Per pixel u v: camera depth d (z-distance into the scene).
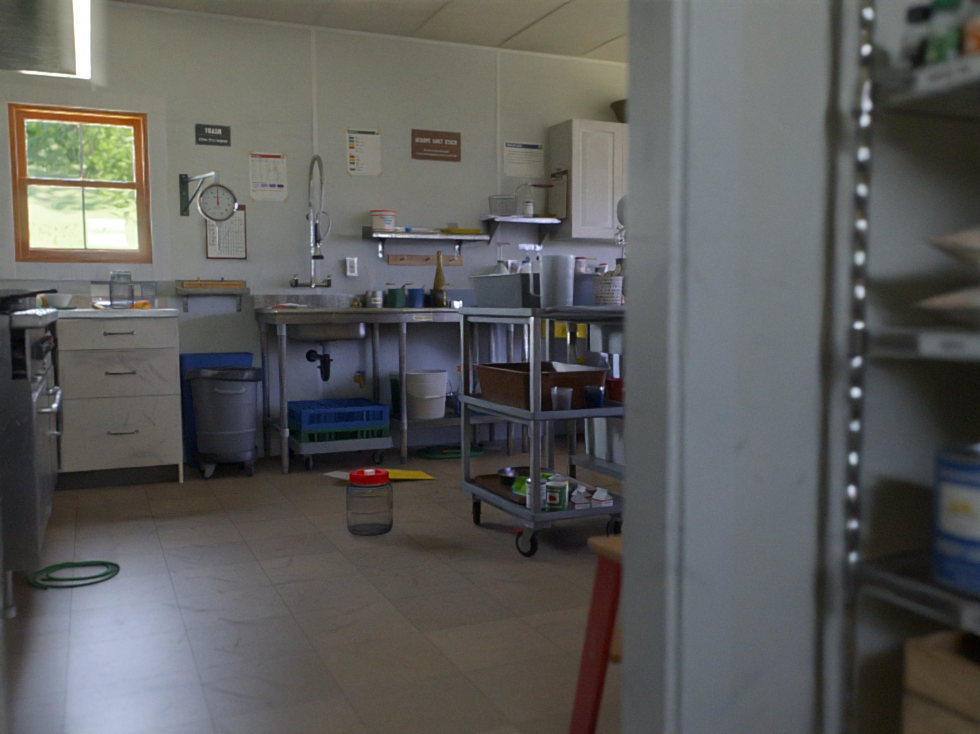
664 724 1.343
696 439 1.306
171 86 5.111
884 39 1.417
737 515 1.367
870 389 1.459
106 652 2.428
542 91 6.051
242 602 2.823
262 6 5.062
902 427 1.494
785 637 1.423
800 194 1.371
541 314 3.134
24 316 2.629
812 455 1.419
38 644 2.487
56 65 4.091
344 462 5.250
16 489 2.653
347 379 5.649
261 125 5.327
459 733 1.964
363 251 5.631
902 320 1.476
